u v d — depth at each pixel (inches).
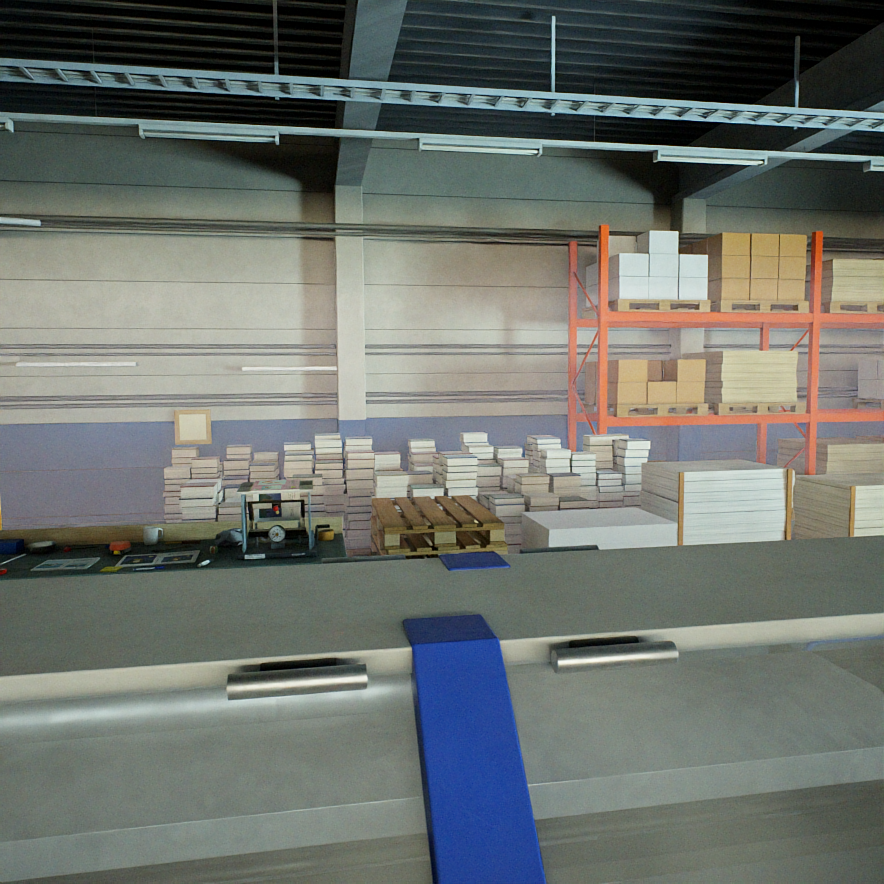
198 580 42.60
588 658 31.14
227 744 31.23
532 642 32.63
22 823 25.95
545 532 208.74
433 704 29.93
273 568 45.19
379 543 206.16
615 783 31.08
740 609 36.45
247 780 29.70
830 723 34.22
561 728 32.94
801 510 264.83
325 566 45.57
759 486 238.53
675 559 46.58
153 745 31.19
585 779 30.82
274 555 147.30
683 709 31.86
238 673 29.16
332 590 40.35
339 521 171.18
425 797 28.50
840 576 42.31
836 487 246.60
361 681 29.42
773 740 33.17
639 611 36.27
